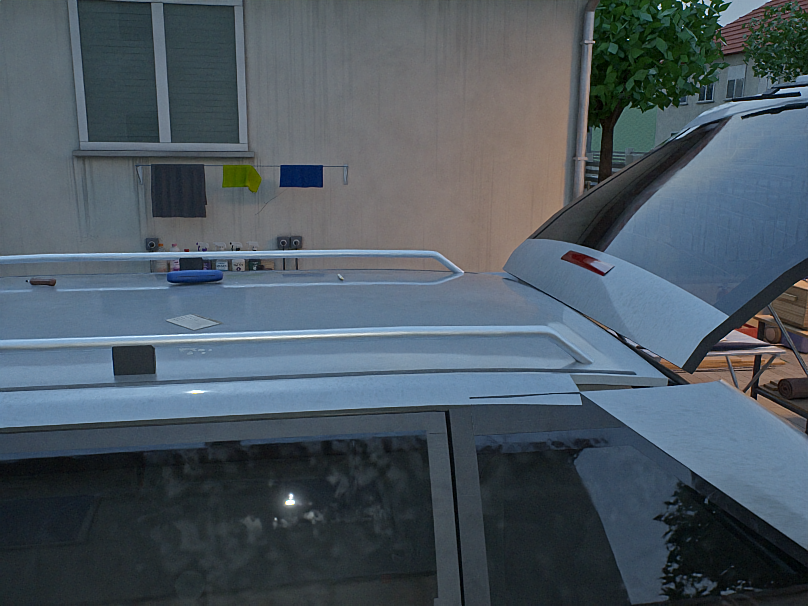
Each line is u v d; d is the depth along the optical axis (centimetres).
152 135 556.3
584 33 588.5
